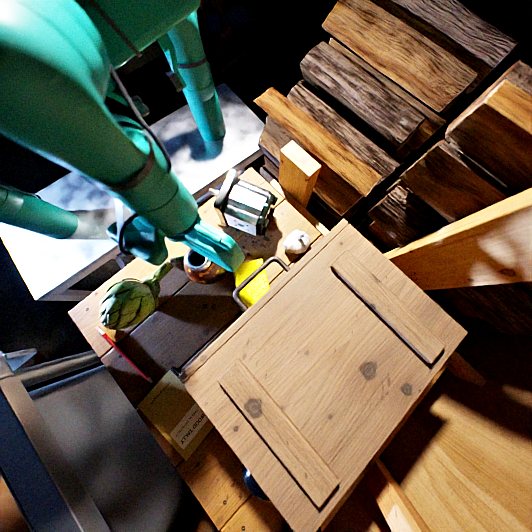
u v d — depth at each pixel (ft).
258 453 0.810
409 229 1.233
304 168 1.361
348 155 1.421
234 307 1.458
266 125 1.651
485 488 1.044
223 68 5.421
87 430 1.411
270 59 5.645
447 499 1.117
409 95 1.390
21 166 4.726
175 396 1.298
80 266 1.939
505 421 1.187
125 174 0.585
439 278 1.086
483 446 1.175
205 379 0.869
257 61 5.619
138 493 1.380
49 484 0.993
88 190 2.128
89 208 2.080
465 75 1.259
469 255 0.857
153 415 1.271
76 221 2.023
